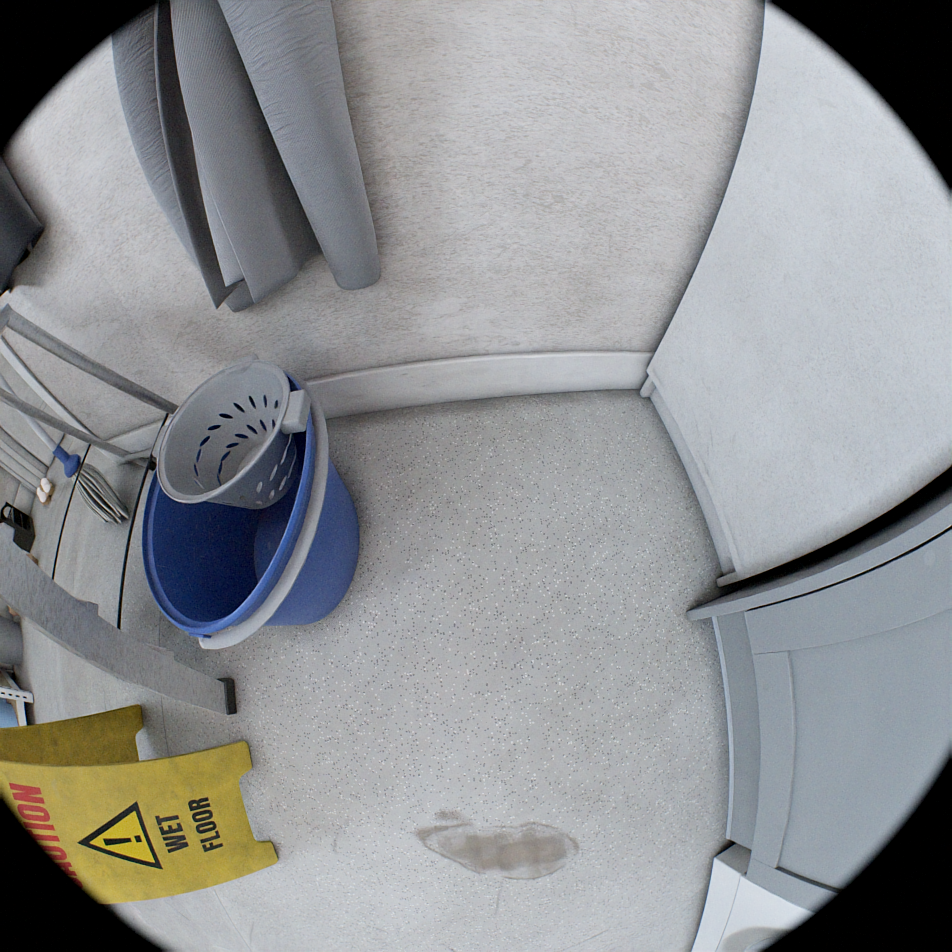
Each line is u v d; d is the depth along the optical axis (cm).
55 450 33.6
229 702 37.1
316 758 35.7
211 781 23.7
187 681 30.6
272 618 32.6
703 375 46.2
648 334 57.8
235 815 22.6
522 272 44.9
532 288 47.8
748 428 37.7
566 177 30.2
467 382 64.7
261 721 37.9
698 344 45.5
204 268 24.0
